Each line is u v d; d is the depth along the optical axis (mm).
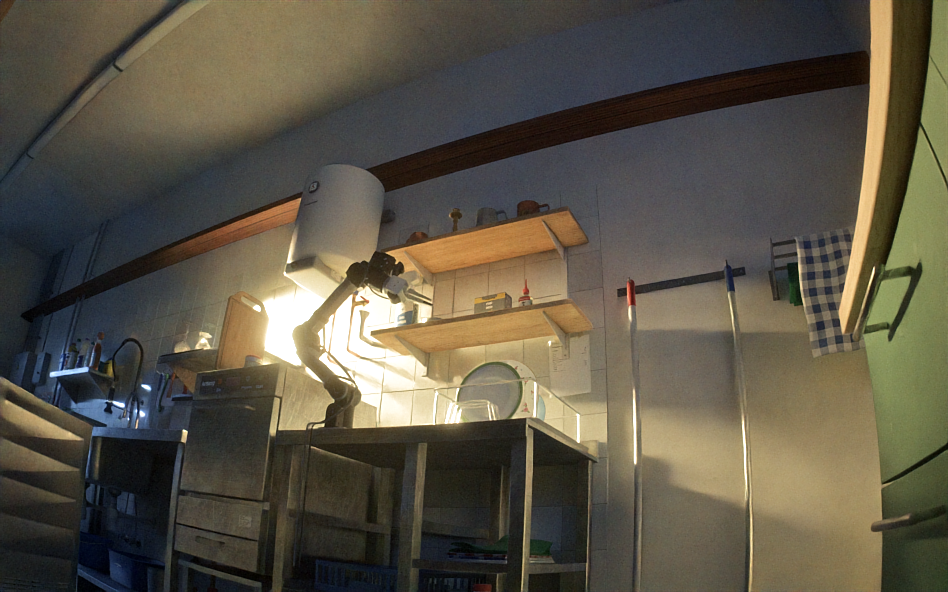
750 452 1545
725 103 2088
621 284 2029
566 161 2366
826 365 1565
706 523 1558
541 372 2028
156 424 2975
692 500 1611
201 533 1656
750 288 1792
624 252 2074
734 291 1778
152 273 3688
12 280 4792
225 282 3145
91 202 4221
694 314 1855
